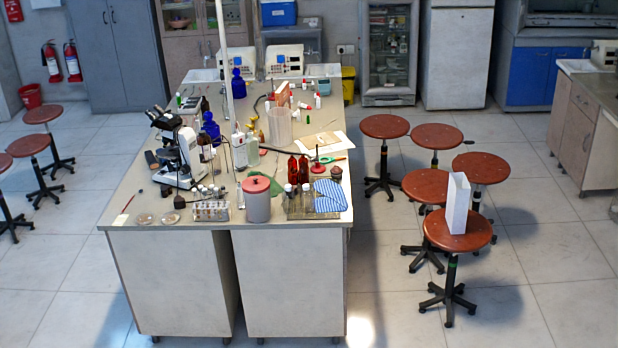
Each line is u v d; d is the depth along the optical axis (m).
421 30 5.229
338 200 2.435
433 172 3.158
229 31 5.118
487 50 4.821
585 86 3.506
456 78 4.973
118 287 3.229
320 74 4.072
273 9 5.082
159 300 2.609
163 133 2.556
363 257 3.388
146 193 2.600
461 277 3.166
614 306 2.835
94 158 4.728
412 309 2.966
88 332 2.898
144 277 2.533
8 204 4.112
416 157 4.455
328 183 2.578
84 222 3.857
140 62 5.296
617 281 3.008
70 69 5.618
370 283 3.176
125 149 4.849
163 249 2.437
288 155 2.862
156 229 2.374
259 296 2.569
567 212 3.656
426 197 2.934
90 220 3.877
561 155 4.025
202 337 2.858
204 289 2.557
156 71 5.343
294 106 3.413
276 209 2.432
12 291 3.202
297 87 3.679
